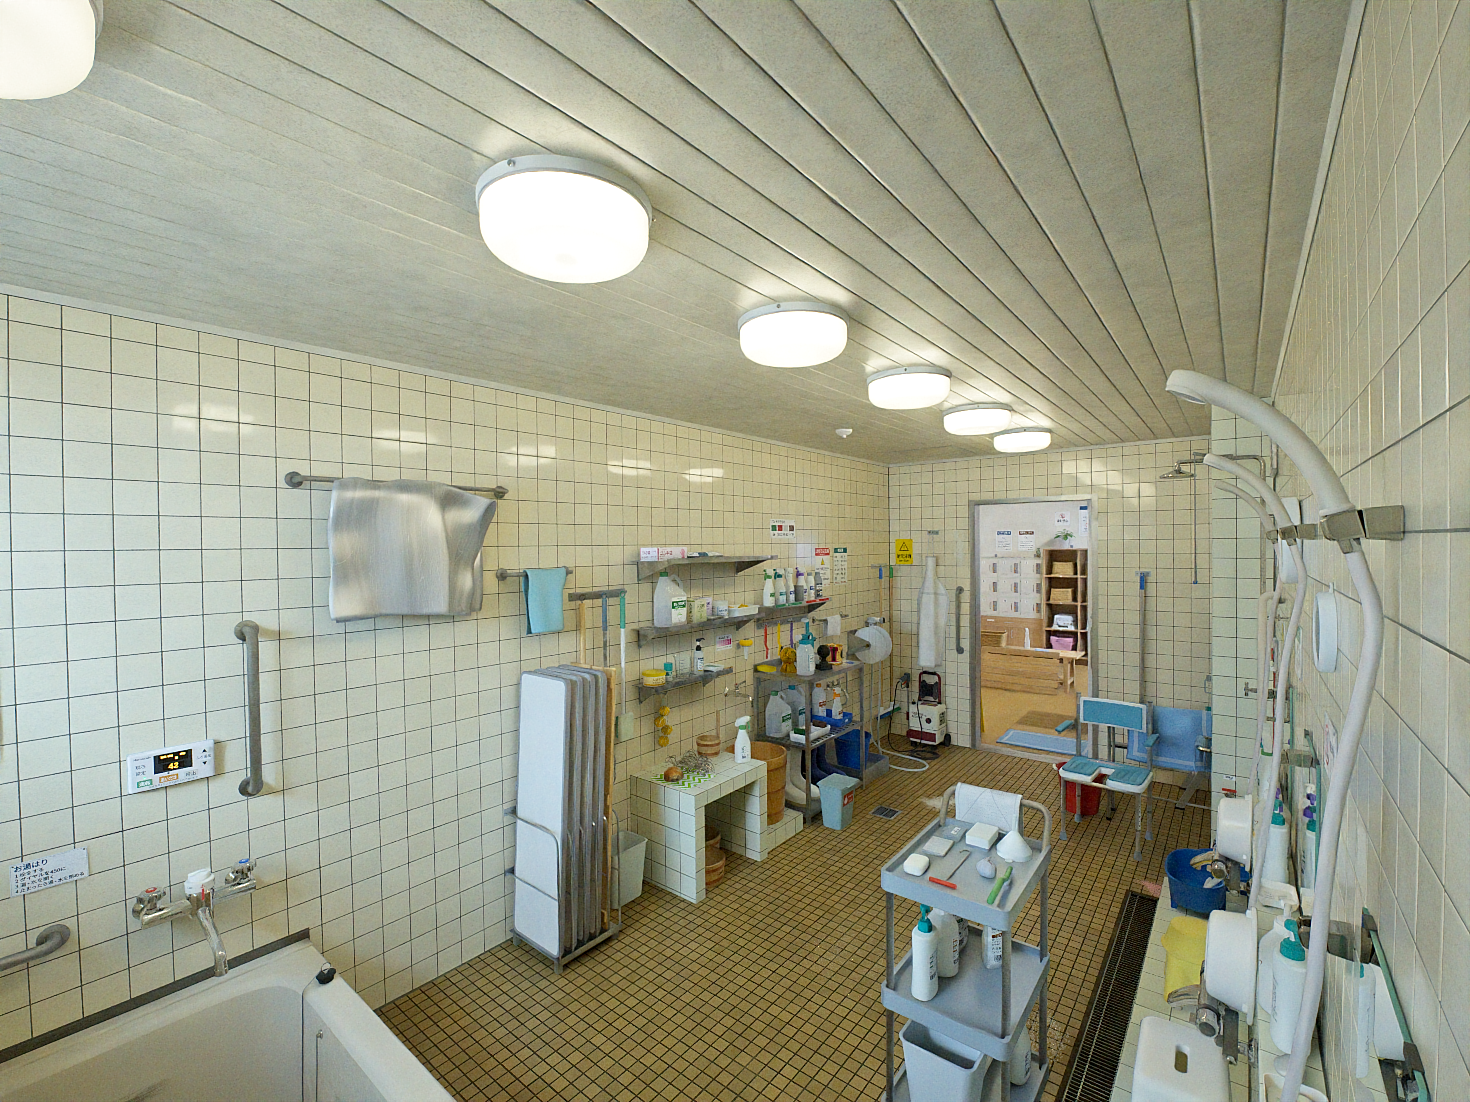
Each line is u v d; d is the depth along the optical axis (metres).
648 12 0.816
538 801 2.626
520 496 2.776
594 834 2.622
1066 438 4.283
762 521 4.168
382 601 2.213
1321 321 1.285
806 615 4.573
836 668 4.156
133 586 1.792
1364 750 0.862
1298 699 1.824
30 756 1.628
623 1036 2.172
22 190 1.176
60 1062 1.594
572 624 2.990
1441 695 0.529
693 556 3.403
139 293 1.674
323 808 2.171
